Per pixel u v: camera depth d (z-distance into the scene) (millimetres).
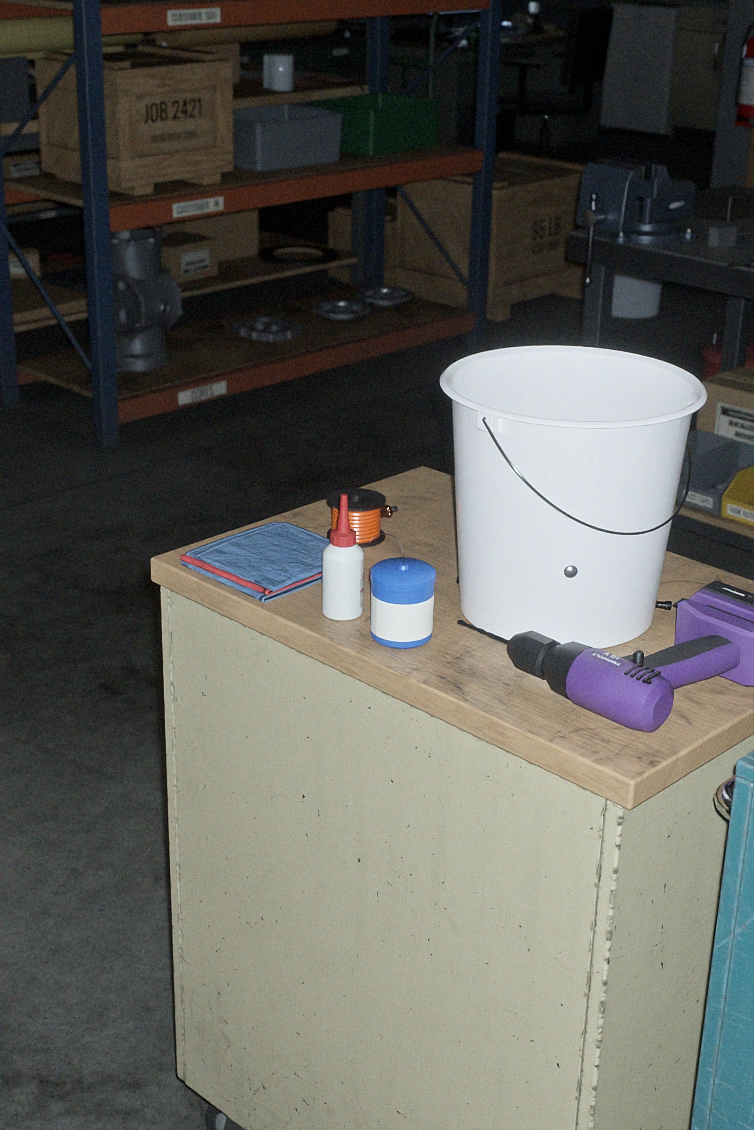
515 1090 1712
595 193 3609
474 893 1672
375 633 1713
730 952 1448
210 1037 2126
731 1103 1496
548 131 9521
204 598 1860
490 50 5746
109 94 4812
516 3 10407
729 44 7994
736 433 4263
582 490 1620
